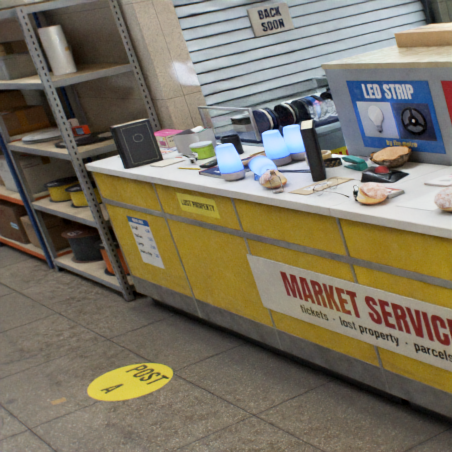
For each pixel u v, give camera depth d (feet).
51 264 18.815
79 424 11.749
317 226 10.262
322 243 10.328
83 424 11.729
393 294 9.616
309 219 10.333
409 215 8.991
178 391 12.187
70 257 18.410
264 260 11.542
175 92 15.563
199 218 12.541
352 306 10.353
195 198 12.379
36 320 15.935
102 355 13.867
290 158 12.175
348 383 11.540
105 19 16.019
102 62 16.846
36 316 16.140
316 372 12.008
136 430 11.316
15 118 18.688
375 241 9.501
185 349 13.530
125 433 11.290
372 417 10.597
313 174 10.945
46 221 18.909
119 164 14.327
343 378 11.597
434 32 11.355
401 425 10.303
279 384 11.859
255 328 12.578
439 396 9.741
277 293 11.635
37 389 13.058
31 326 15.681
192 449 10.614
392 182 10.295
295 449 10.206
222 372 12.524
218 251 12.504
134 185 13.825
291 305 11.476
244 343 13.359
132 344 14.085
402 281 9.419
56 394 12.777
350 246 9.907
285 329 11.909
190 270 13.505
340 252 10.112
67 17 17.240
